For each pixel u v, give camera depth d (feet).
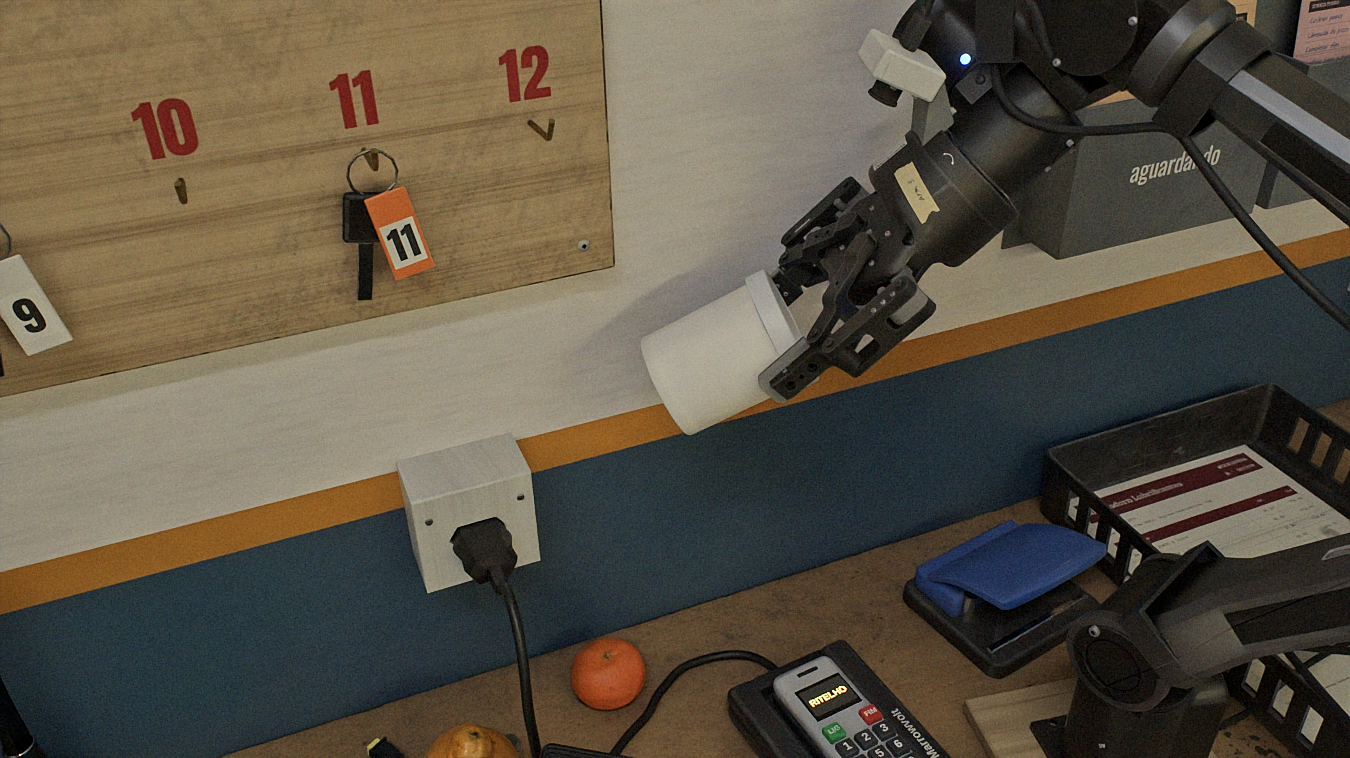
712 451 2.730
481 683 2.777
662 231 2.360
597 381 2.492
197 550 2.316
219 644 2.457
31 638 2.271
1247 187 2.758
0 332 1.895
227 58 1.815
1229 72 1.686
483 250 2.163
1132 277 2.997
